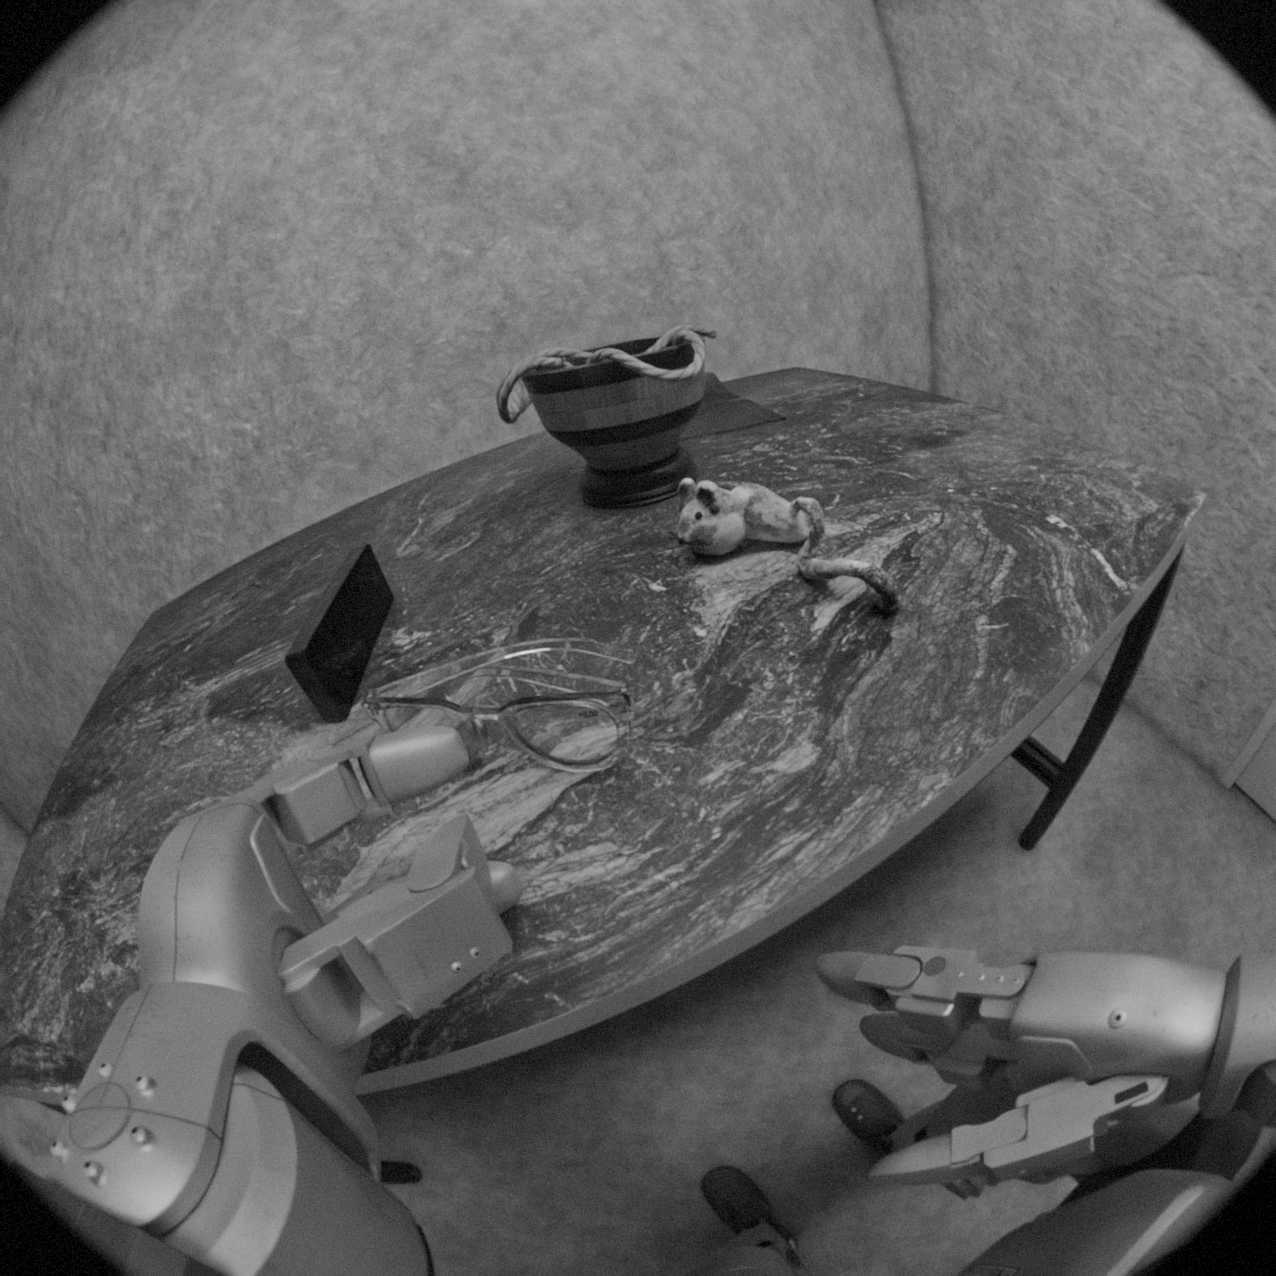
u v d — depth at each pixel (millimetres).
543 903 197
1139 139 305
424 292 694
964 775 205
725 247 833
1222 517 556
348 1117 58
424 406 796
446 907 109
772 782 226
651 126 650
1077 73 302
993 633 266
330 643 318
